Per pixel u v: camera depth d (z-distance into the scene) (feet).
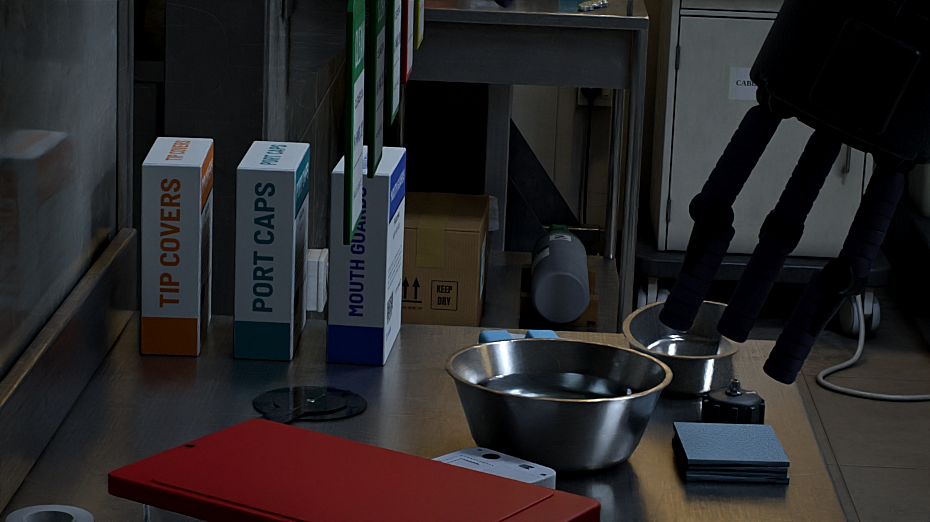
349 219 2.655
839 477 14.240
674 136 17.132
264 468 4.307
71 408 5.594
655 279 17.270
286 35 10.741
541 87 18.869
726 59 16.993
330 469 4.316
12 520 4.599
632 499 5.116
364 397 5.774
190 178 5.956
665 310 3.216
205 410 5.620
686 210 17.253
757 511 5.072
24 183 5.191
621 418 5.186
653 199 18.099
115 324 6.149
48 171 5.450
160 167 5.948
